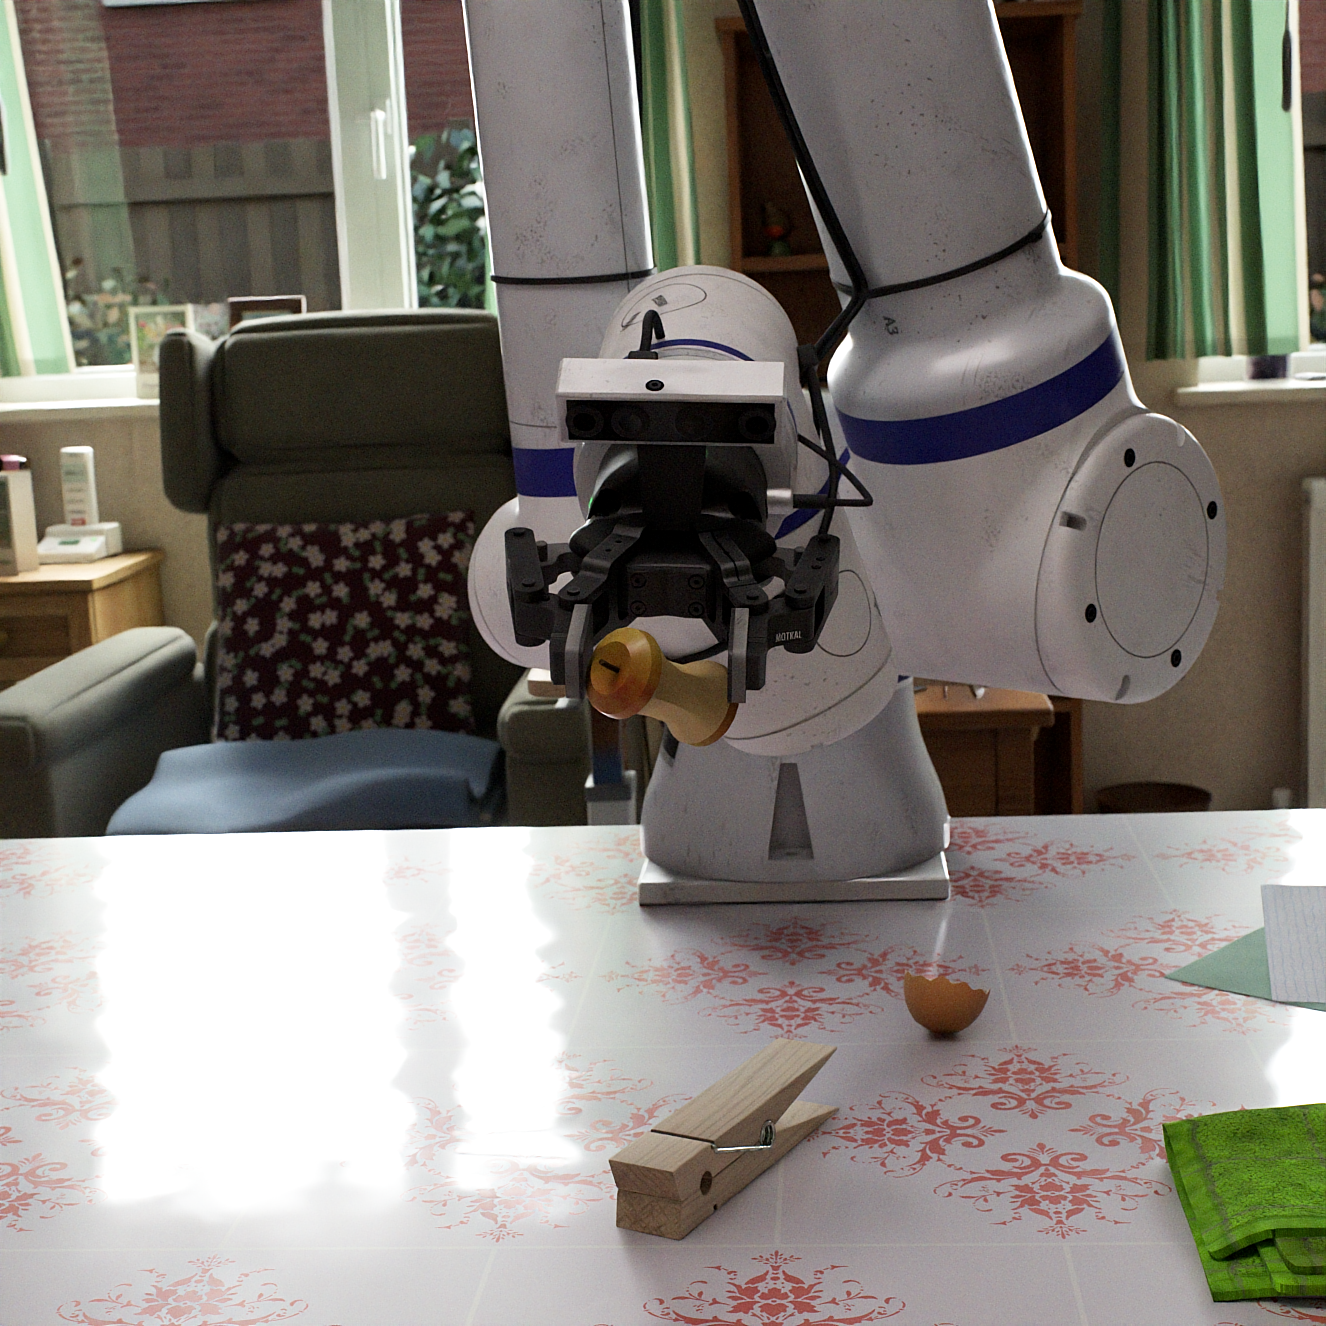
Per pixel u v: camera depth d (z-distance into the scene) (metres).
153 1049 1.067
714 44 3.456
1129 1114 0.929
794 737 1.046
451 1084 1.001
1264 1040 1.012
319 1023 1.095
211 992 1.153
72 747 2.598
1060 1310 0.755
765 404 0.811
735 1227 0.834
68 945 1.252
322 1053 1.050
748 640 0.776
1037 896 1.265
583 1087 0.990
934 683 1.952
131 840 1.500
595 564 0.814
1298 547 3.535
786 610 0.798
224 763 2.721
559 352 1.092
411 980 1.159
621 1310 0.769
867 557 1.175
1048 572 1.085
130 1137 0.953
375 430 3.054
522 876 1.360
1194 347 3.395
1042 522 1.089
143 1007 1.133
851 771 1.275
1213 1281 0.763
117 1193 0.892
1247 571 3.548
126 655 2.872
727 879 1.276
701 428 0.819
